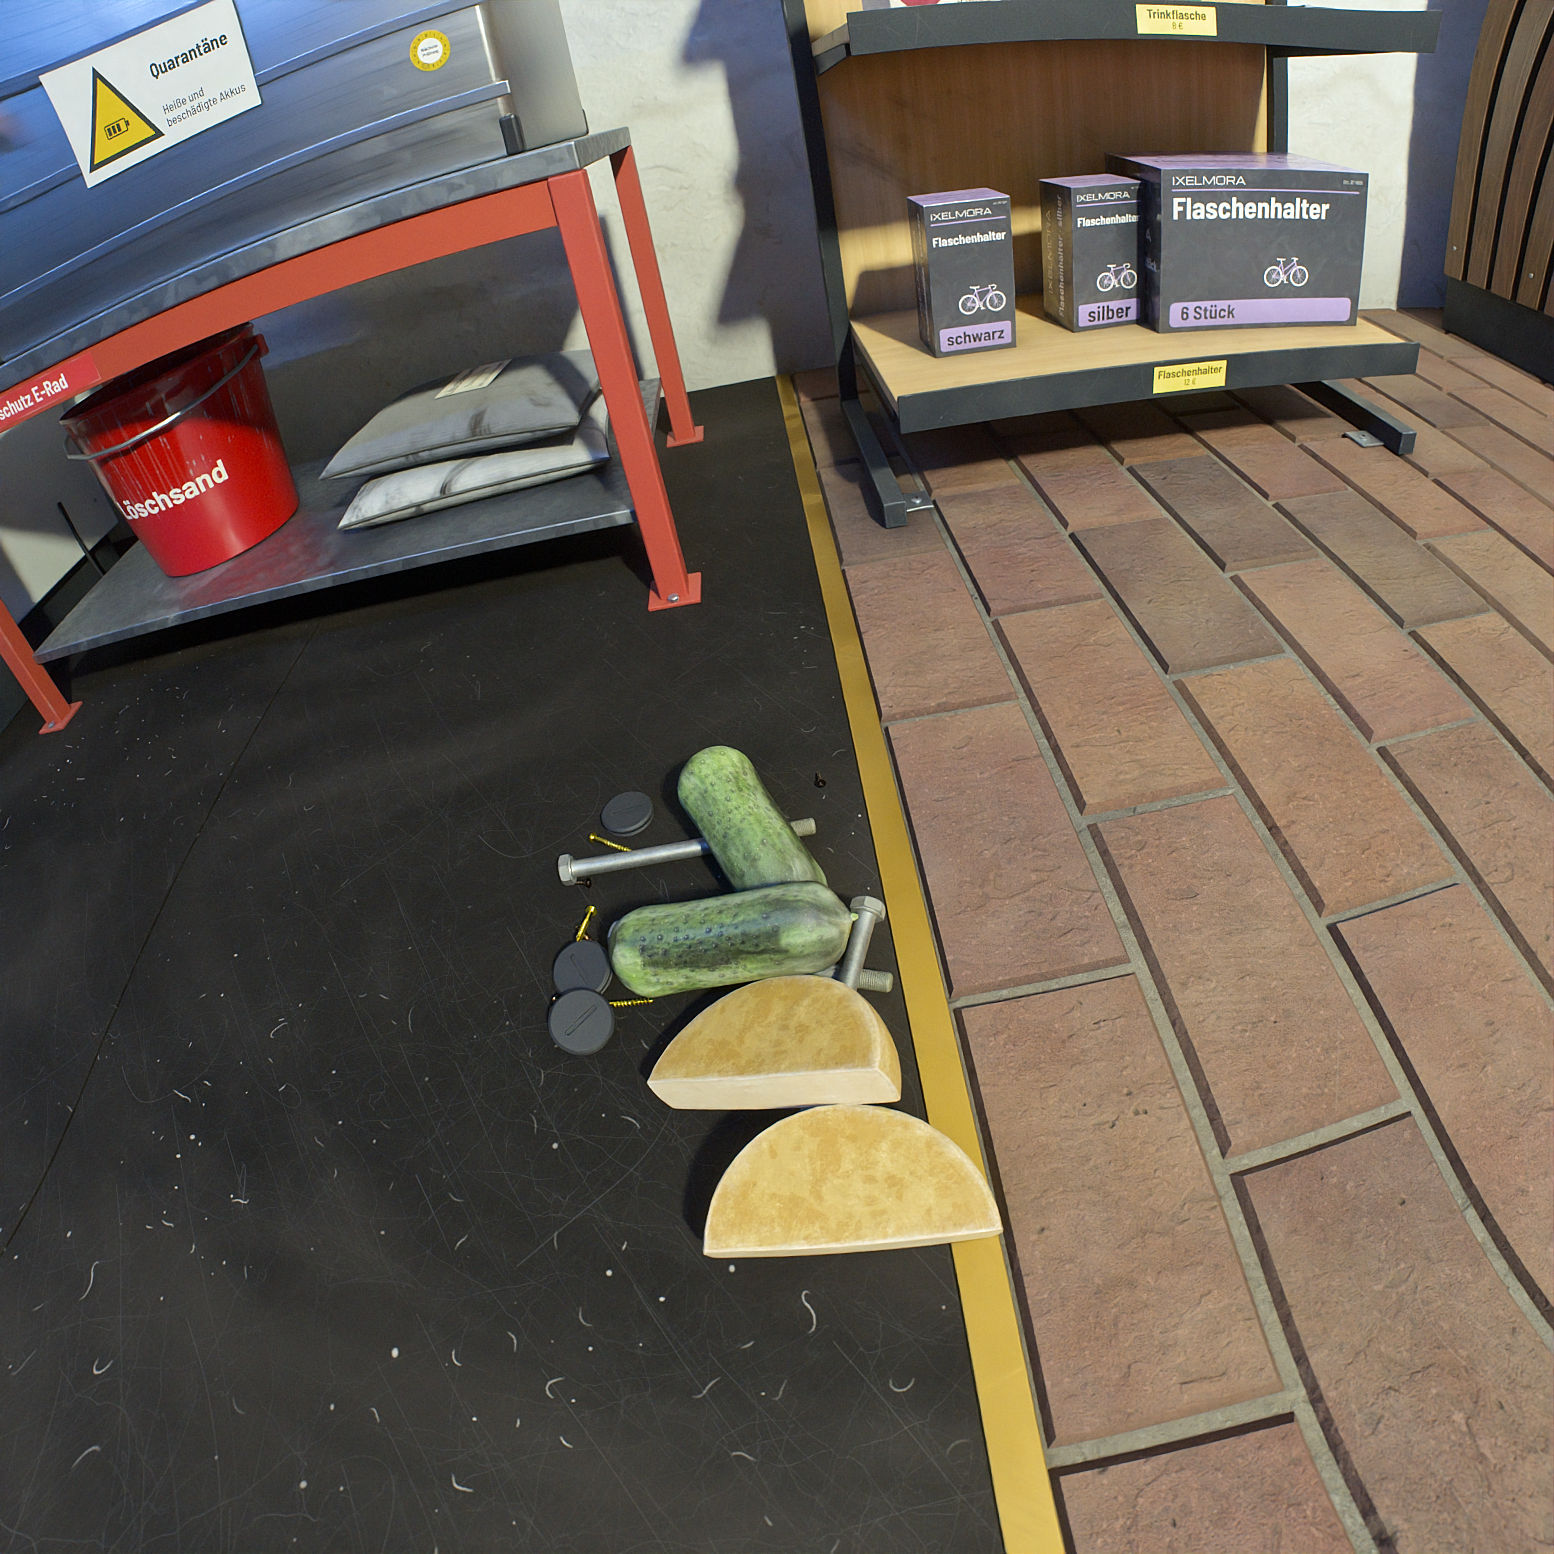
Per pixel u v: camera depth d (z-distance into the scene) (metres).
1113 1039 0.418
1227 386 0.803
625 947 0.450
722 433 1.191
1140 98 0.912
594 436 0.886
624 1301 0.347
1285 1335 0.281
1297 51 0.794
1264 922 0.452
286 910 0.586
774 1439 0.287
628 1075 0.450
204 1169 0.413
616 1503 0.268
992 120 0.933
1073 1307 0.313
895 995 0.465
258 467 0.905
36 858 0.678
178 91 0.512
